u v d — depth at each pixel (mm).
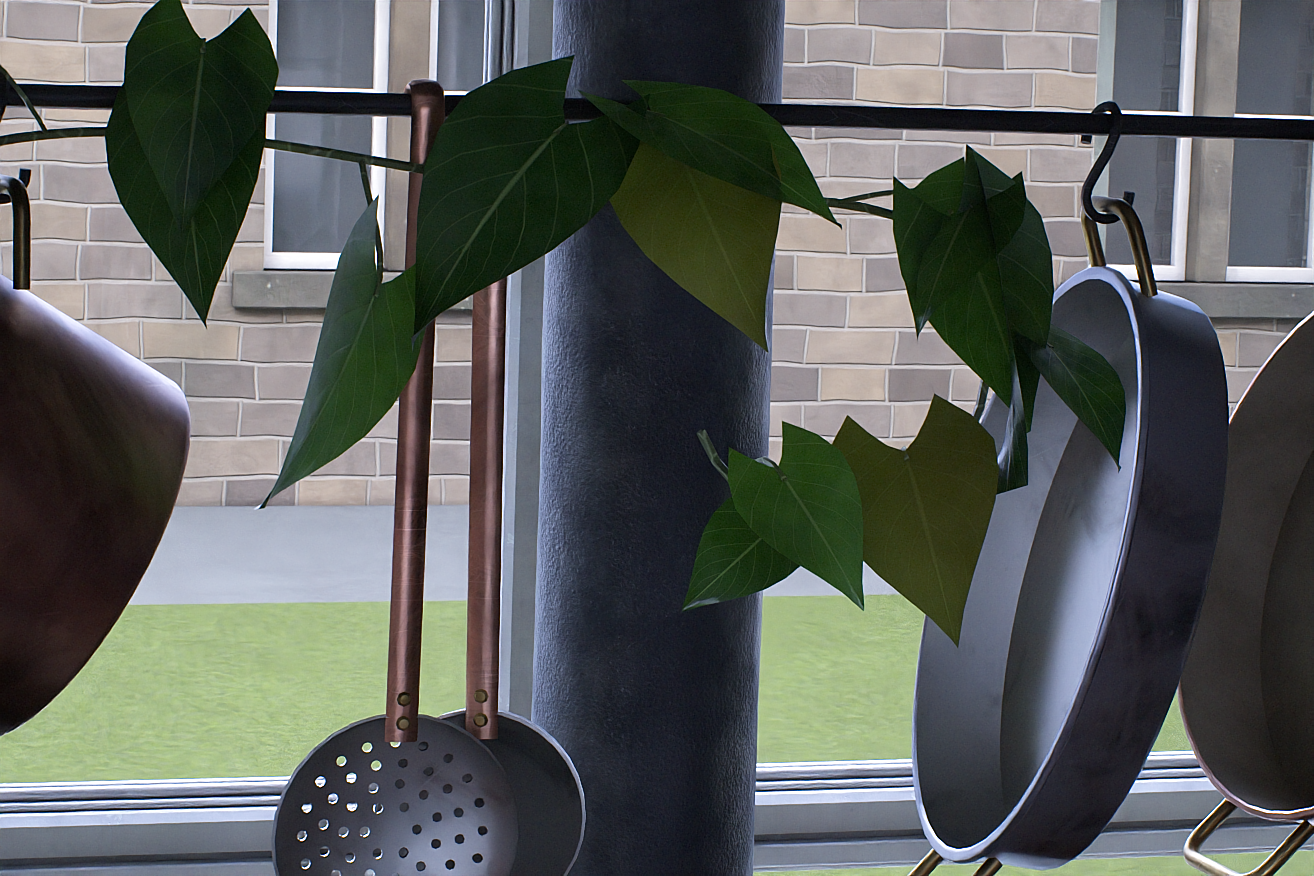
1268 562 1618
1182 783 2101
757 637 1700
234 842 1938
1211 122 1451
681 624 1658
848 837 2058
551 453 1677
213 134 1255
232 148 1253
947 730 1517
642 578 1653
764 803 2024
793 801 2029
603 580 1659
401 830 1397
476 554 1381
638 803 1667
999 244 1334
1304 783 1542
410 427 1363
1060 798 1407
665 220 1304
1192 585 1390
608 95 1633
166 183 1251
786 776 2045
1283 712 1574
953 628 1318
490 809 1400
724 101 1333
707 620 1664
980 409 1403
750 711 1695
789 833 2030
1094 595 1476
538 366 1950
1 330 1267
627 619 1656
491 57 1942
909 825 2050
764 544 1348
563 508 1670
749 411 1668
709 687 1669
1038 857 1439
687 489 1651
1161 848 2091
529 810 1426
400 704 1374
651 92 1337
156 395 1314
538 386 1951
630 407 1645
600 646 1663
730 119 1324
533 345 1947
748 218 1297
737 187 1307
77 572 1266
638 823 1668
